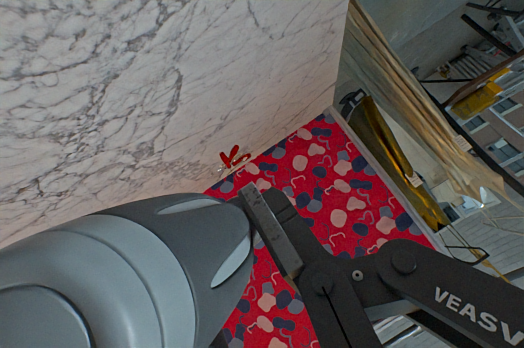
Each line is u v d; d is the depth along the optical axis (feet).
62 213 2.173
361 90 11.322
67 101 1.381
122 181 2.255
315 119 3.396
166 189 2.817
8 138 1.397
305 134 3.375
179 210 0.186
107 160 1.929
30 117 1.355
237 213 0.248
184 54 1.528
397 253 0.219
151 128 1.896
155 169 2.374
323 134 3.339
